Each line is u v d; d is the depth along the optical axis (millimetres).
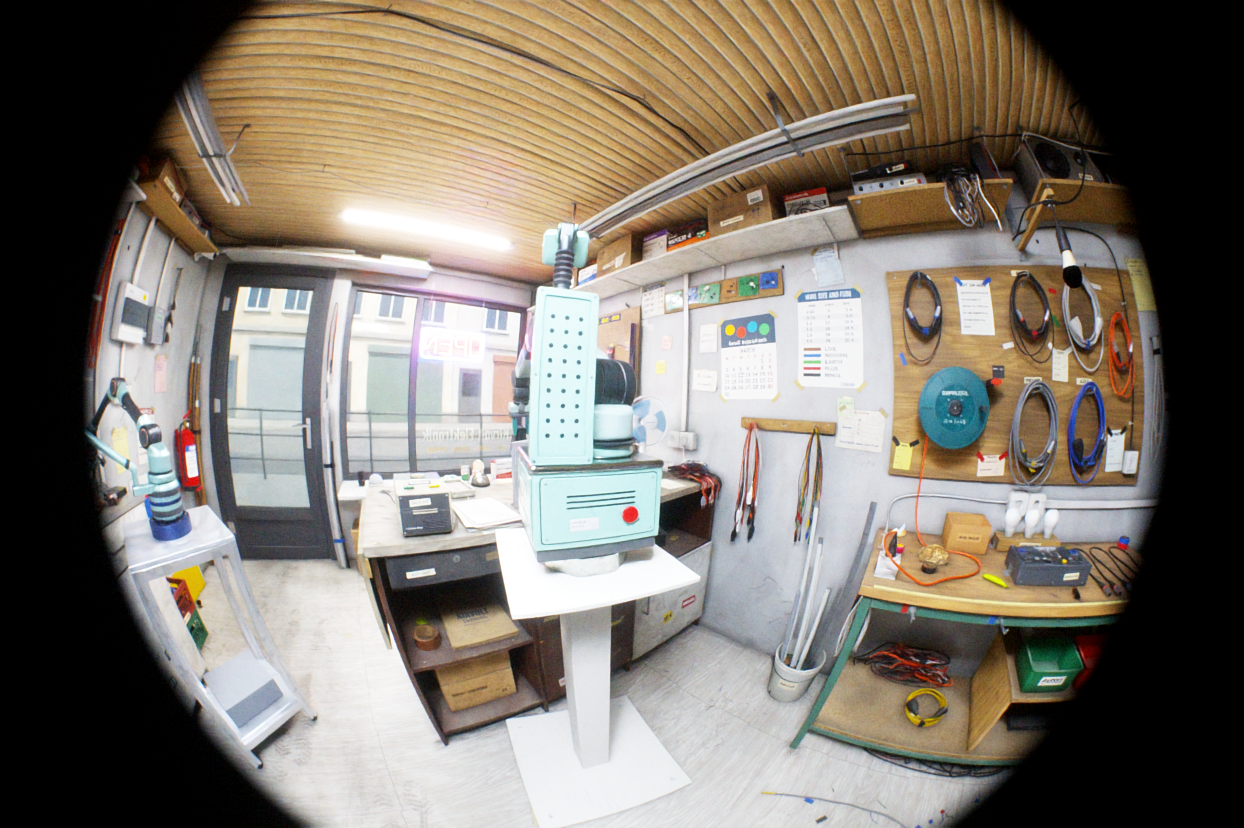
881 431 1005
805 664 928
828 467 1168
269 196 743
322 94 410
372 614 1186
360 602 1242
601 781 538
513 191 1336
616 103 799
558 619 927
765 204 1116
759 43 476
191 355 752
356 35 270
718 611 1489
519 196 1381
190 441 668
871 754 416
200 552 248
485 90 674
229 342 1031
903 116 454
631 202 1247
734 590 1437
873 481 1014
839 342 1151
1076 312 314
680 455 1768
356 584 1393
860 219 926
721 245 1358
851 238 1062
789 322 1325
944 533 714
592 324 558
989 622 306
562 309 538
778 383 1365
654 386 1932
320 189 897
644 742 735
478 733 677
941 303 797
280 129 431
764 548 1350
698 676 1131
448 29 390
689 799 452
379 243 1635
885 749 355
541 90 717
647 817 385
